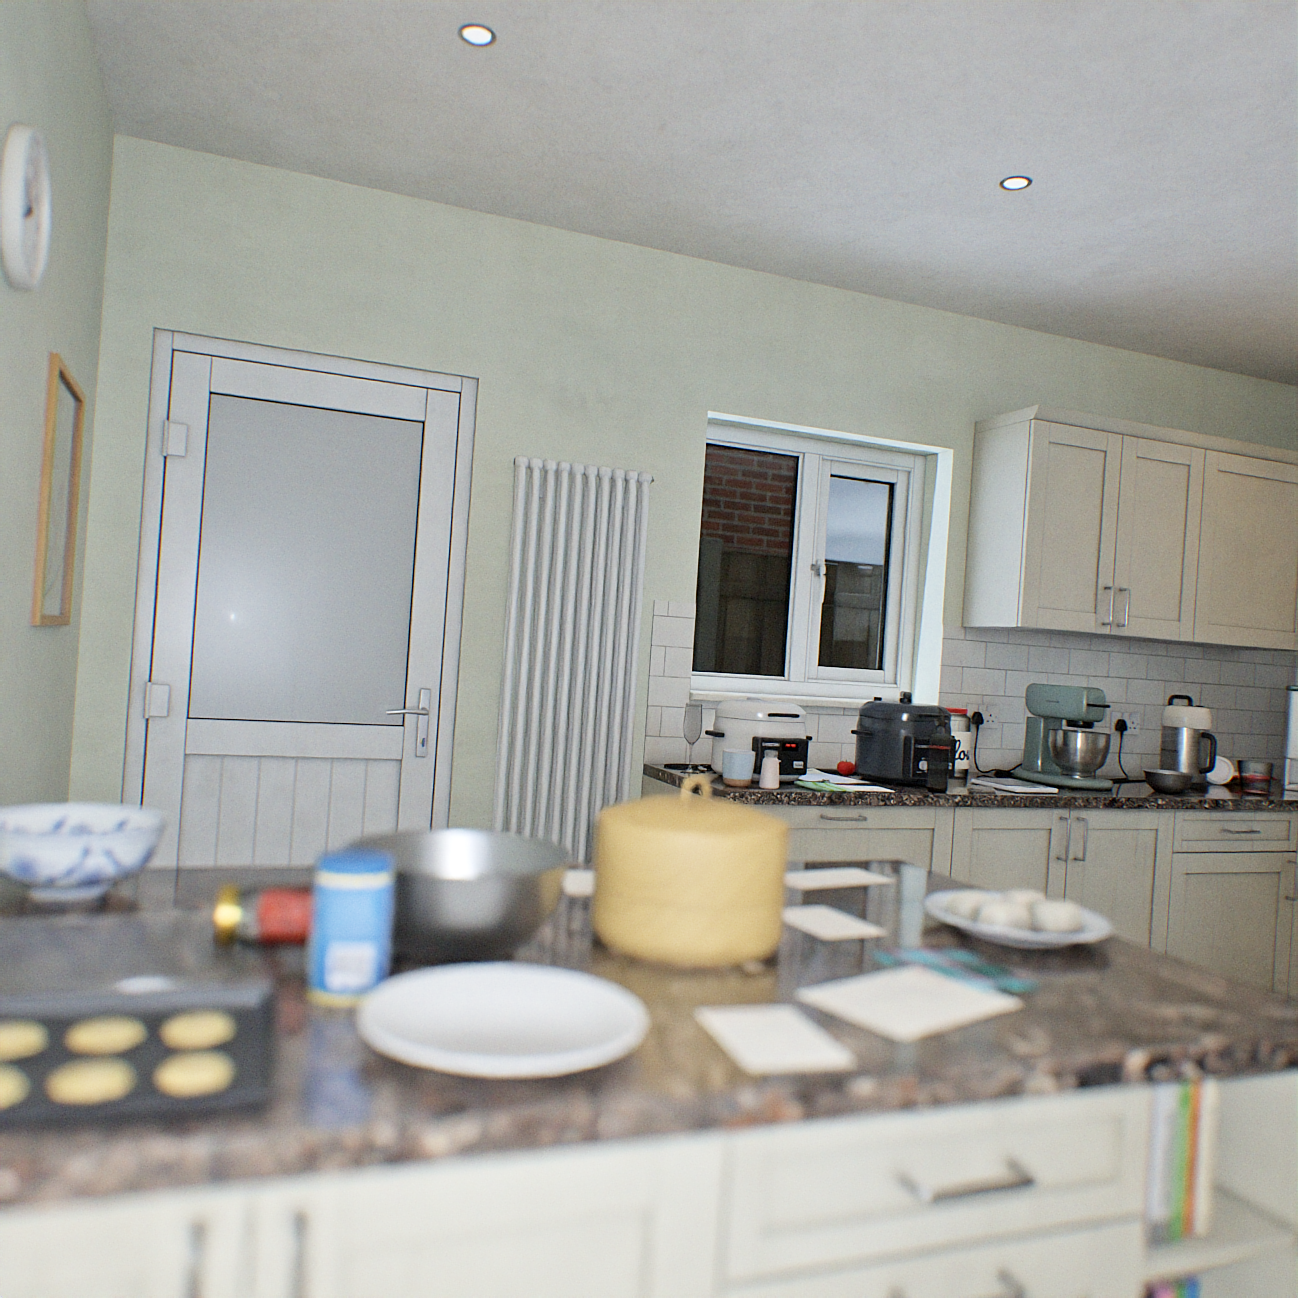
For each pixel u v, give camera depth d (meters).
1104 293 3.644
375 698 3.248
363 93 2.626
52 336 2.213
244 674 3.112
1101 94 2.409
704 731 3.606
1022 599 3.688
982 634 4.014
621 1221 0.922
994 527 3.846
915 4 2.128
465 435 3.313
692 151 2.814
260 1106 0.809
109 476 2.947
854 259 3.489
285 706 3.155
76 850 1.339
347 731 3.203
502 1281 0.885
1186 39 2.183
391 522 3.255
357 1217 0.834
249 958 1.191
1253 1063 1.142
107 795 2.961
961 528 3.979
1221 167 2.709
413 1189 0.850
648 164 2.906
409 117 2.732
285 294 3.103
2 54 1.634
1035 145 2.660
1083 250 3.291
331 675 3.200
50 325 2.182
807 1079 0.953
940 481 4.019
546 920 1.243
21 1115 0.749
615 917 1.319
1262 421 4.526
